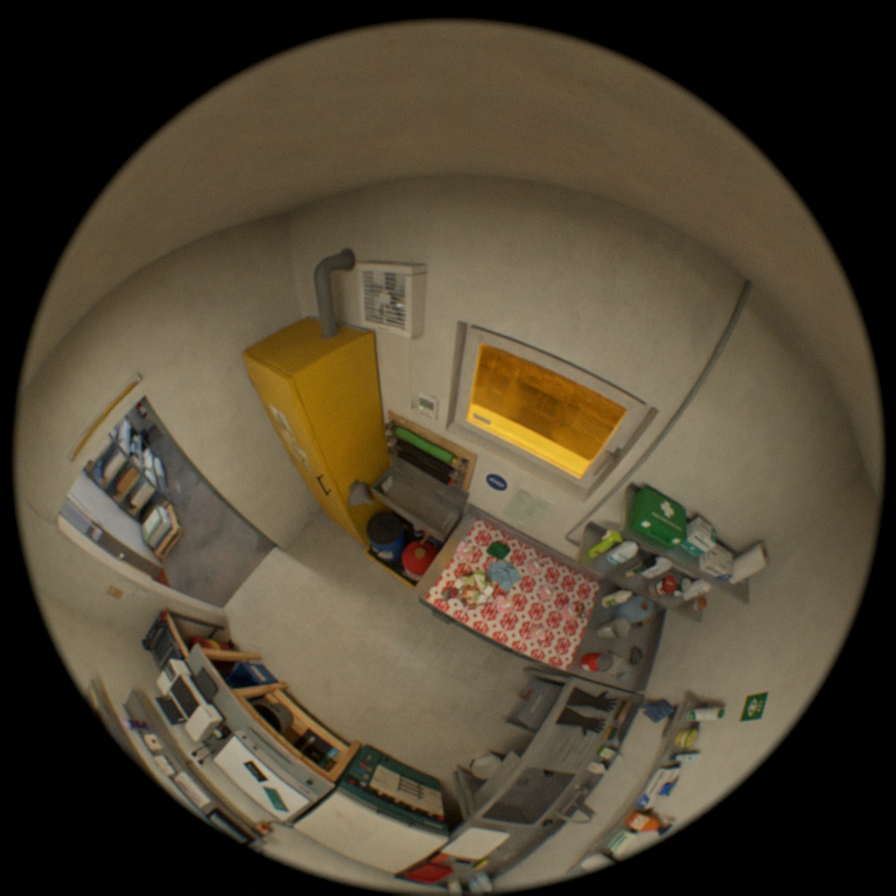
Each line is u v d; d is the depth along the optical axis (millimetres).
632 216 333
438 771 986
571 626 1230
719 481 603
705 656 578
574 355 728
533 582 1420
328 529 2415
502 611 1279
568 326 675
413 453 1485
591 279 535
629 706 801
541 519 1348
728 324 337
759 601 424
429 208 592
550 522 1352
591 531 1149
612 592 1362
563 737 744
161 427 827
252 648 1467
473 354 1000
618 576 990
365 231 750
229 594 1738
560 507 1229
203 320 766
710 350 424
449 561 1484
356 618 1897
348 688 1460
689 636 804
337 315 1178
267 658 1452
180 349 717
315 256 949
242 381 1186
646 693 785
